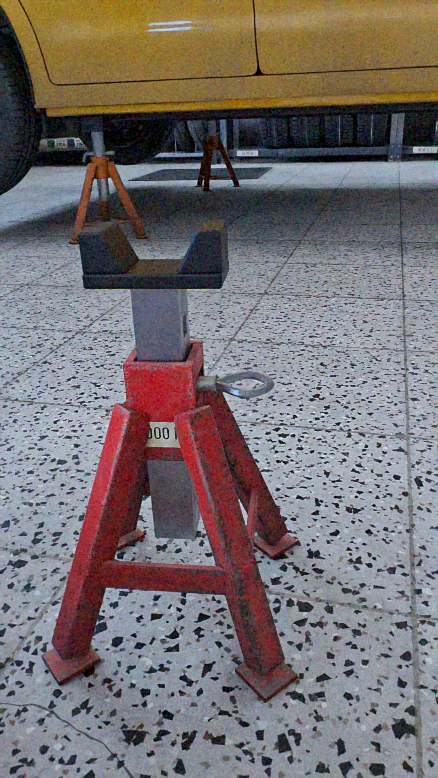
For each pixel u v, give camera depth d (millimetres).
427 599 504
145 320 397
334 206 2474
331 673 442
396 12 1470
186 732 404
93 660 454
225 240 388
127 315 1240
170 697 428
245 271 1540
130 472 423
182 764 384
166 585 434
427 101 1576
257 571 425
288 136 4333
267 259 1653
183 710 419
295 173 3749
